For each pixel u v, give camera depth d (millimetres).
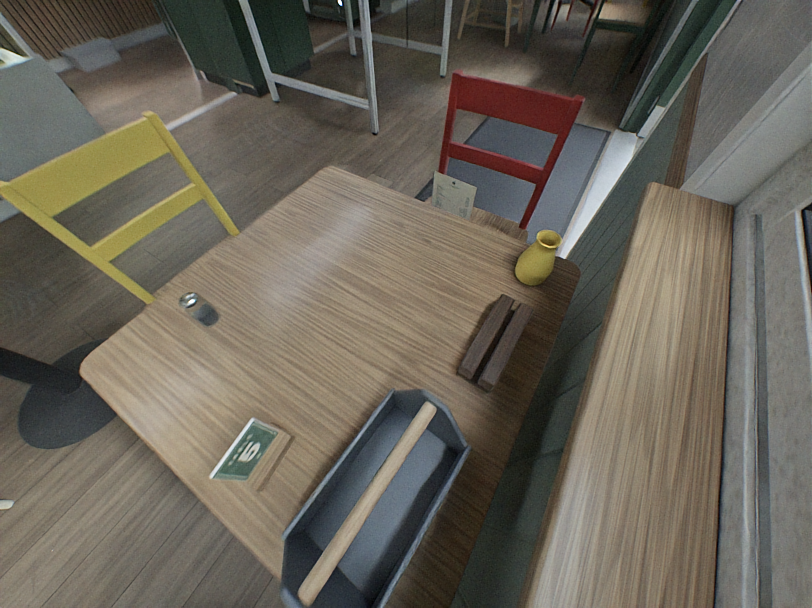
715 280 338
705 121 518
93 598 918
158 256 1679
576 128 2282
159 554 972
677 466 241
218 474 351
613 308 324
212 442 464
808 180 319
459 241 680
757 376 261
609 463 243
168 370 529
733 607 190
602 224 947
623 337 303
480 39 3325
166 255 1682
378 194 776
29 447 1156
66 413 1194
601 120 2346
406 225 712
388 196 771
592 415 264
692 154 499
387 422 467
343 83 2810
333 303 597
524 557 358
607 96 2552
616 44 3157
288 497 423
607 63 2909
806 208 311
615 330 307
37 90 1865
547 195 1872
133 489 1072
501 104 888
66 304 1516
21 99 1829
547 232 540
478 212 1155
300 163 2130
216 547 978
